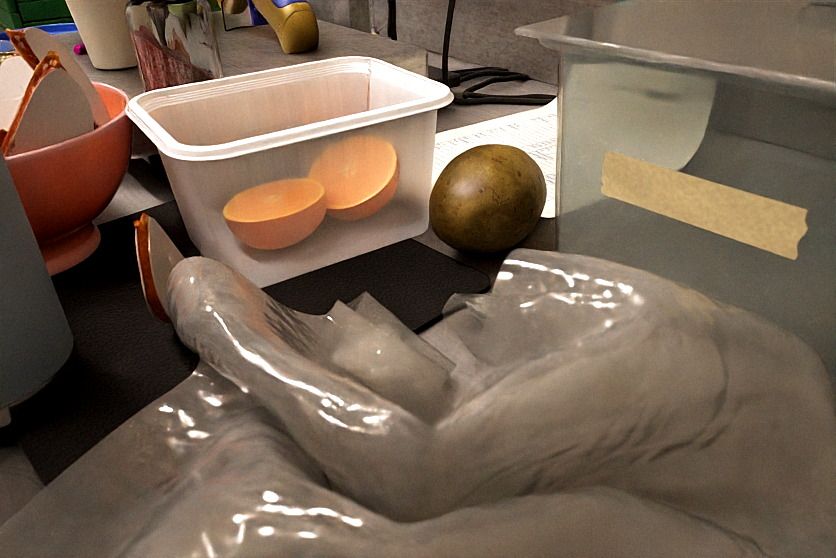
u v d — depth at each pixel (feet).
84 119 1.285
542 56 2.621
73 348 1.130
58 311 1.086
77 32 2.645
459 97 2.540
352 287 1.385
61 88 1.222
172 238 1.595
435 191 1.424
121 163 1.418
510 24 2.696
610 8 2.306
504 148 1.444
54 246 1.438
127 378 1.156
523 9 2.615
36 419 1.075
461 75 2.720
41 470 0.983
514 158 1.425
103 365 1.189
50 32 3.436
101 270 1.475
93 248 1.534
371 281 1.403
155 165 1.949
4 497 0.959
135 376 1.160
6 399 1.011
